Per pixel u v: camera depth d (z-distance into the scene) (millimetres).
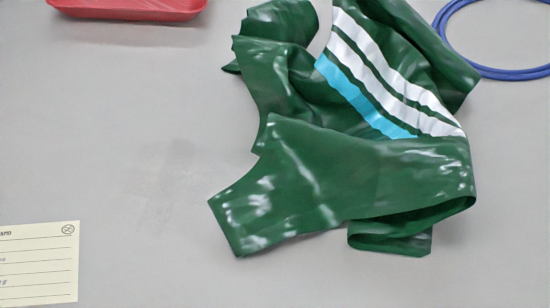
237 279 682
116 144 779
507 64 854
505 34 886
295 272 687
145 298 669
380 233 690
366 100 765
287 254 698
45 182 748
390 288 677
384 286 678
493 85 833
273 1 798
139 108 810
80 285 677
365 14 782
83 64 851
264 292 674
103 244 704
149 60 855
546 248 703
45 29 888
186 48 868
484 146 779
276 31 790
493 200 737
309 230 699
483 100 819
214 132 789
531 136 788
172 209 729
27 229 713
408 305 666
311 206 710
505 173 757
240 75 841
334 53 744
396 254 699
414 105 744
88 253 698
